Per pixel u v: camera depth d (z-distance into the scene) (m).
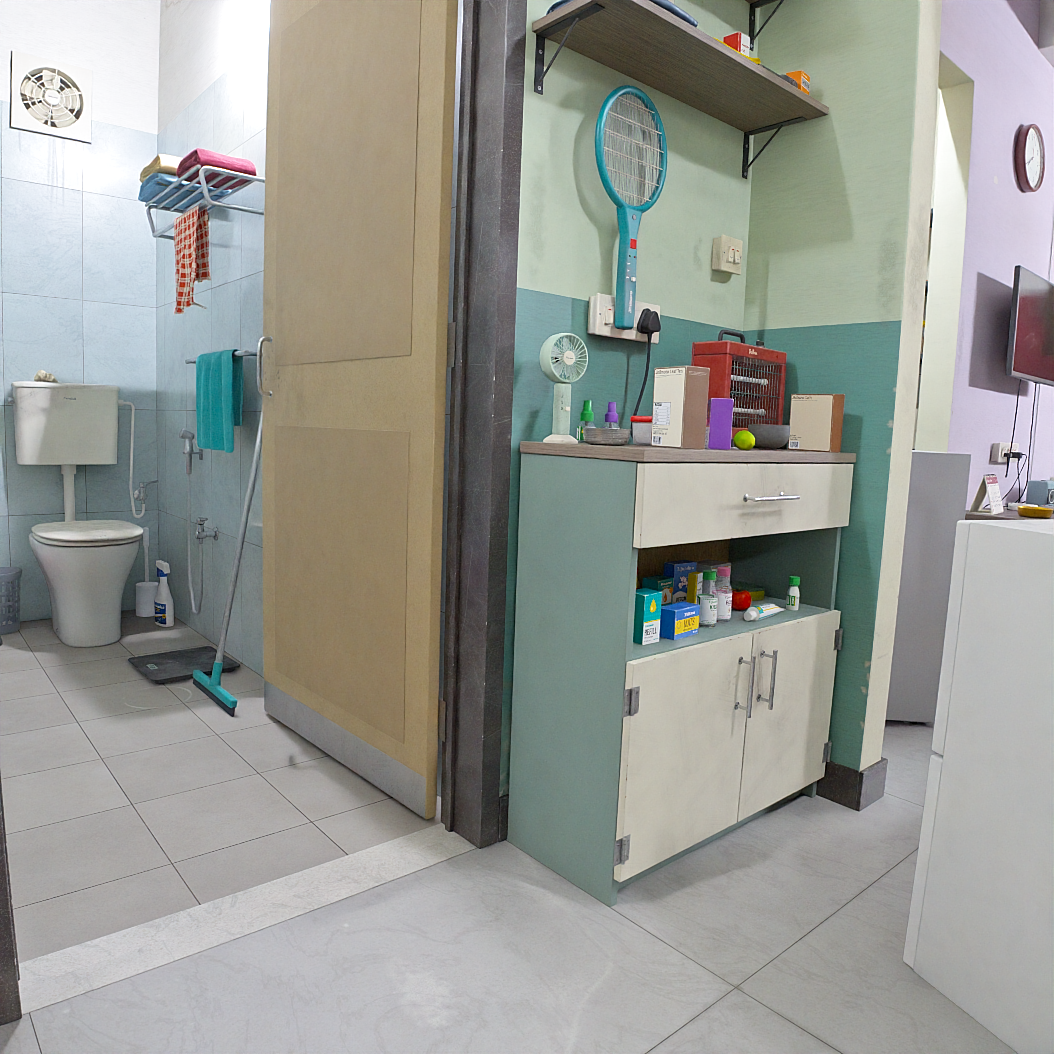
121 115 3.215
